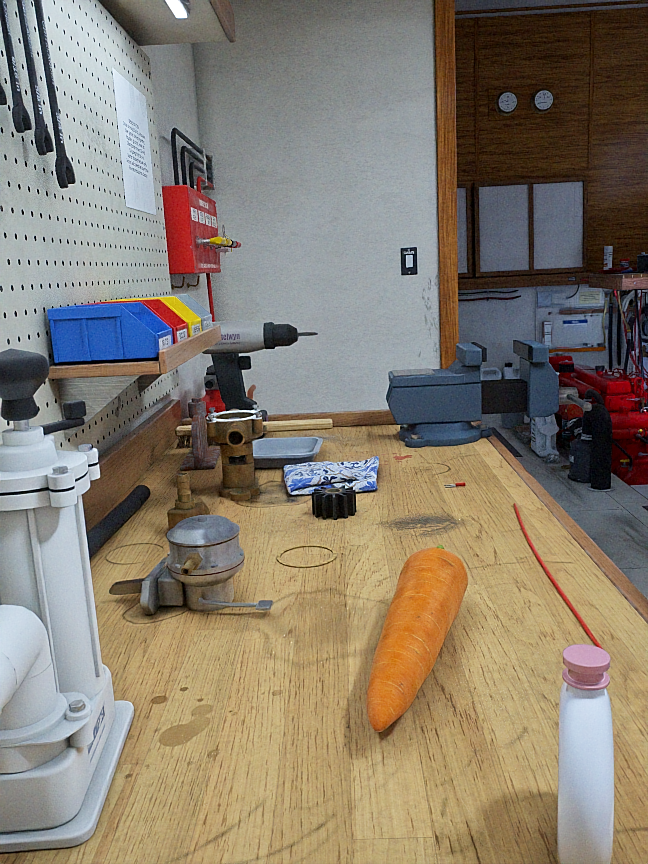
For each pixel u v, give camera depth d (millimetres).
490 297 6369
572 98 6047
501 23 5942
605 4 5740
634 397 4691
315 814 445
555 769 473
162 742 520
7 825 428
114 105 1149
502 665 598
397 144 2007
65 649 477
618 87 6023
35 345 813
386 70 1969
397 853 412
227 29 1308
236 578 796
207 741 520
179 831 437
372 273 2079
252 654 635
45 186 861
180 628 689
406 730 520
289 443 1334
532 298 6385
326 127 2001
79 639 484
